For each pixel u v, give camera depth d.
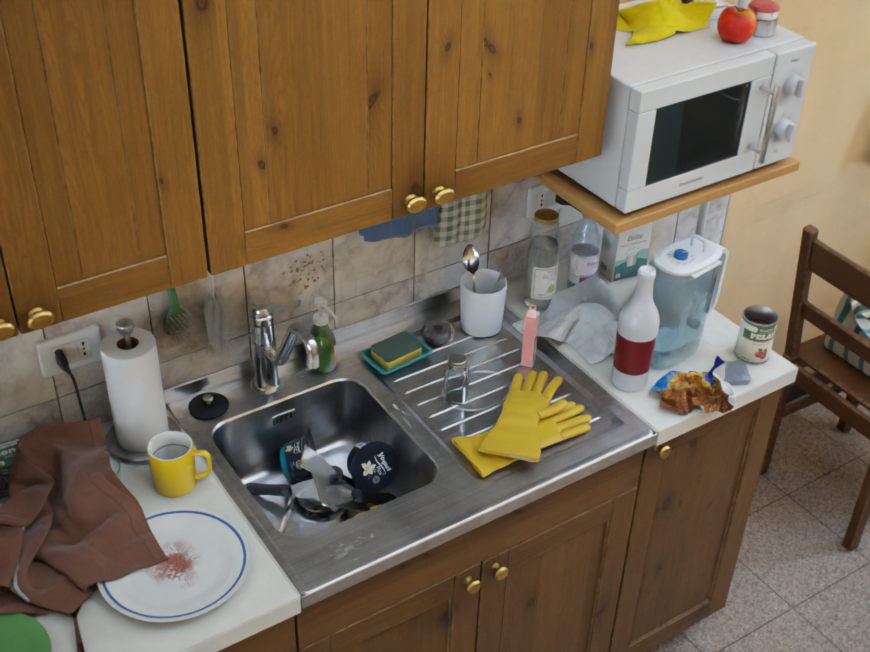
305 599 1.966
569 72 2.035
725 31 2.263
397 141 1.899
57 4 1.481
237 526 2.053
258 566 2.009
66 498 2.057
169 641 1.877
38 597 1.909
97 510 2.041
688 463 2.506
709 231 3.080
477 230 2.503
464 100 1.936
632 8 2.338
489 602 2.341
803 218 3.311
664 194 2.281
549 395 2.359
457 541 2.168
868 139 3.285
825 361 3.248
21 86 1.510
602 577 2.546
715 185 2.372
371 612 2.134
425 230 2.508
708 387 2.382
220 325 2.270
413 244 2.510
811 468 3.552
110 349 2.109
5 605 1.893
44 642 1.849
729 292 3.298
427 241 2.528
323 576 1.995
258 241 1.849
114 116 1.604
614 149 2.210
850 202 3.404
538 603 2.462
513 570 2.340
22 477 2.069
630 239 2.688
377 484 2.350
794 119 2.388
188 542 2.039
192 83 1.641
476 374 2.463
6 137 1.532
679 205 2.313
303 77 1.739
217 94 1.672
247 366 2.421
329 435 2.493
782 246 3.326
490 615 2.369
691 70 2.184
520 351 2.531
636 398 2.396
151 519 2.066
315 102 1.774
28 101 1.526
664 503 2.539
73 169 1.611
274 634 2.010
